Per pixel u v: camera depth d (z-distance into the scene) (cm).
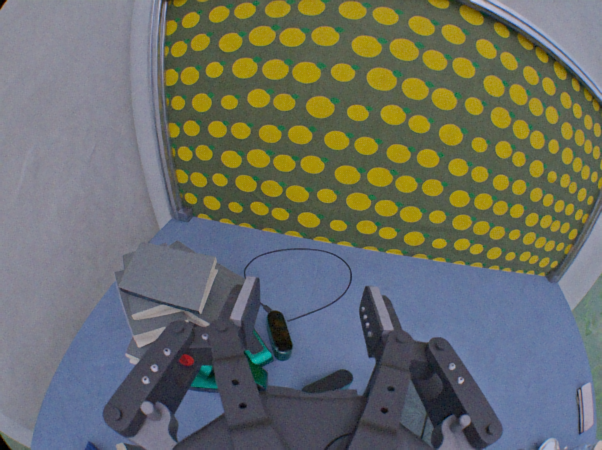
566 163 38.1
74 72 31.0
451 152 48.5
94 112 45.4
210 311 41.9
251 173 62.2
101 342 33.5
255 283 12.0
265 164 59.9
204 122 55.4
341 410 5.8
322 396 6.4
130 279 32.0
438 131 46.5
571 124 31.3
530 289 56.6
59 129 34.0
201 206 72.3
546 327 42.5
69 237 45.3
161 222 91.0
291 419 5.4
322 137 53.3
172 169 64.1
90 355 29.7
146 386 5.1
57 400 15.7
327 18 36.8
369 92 45.2
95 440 14.4
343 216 64.8
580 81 21.8
